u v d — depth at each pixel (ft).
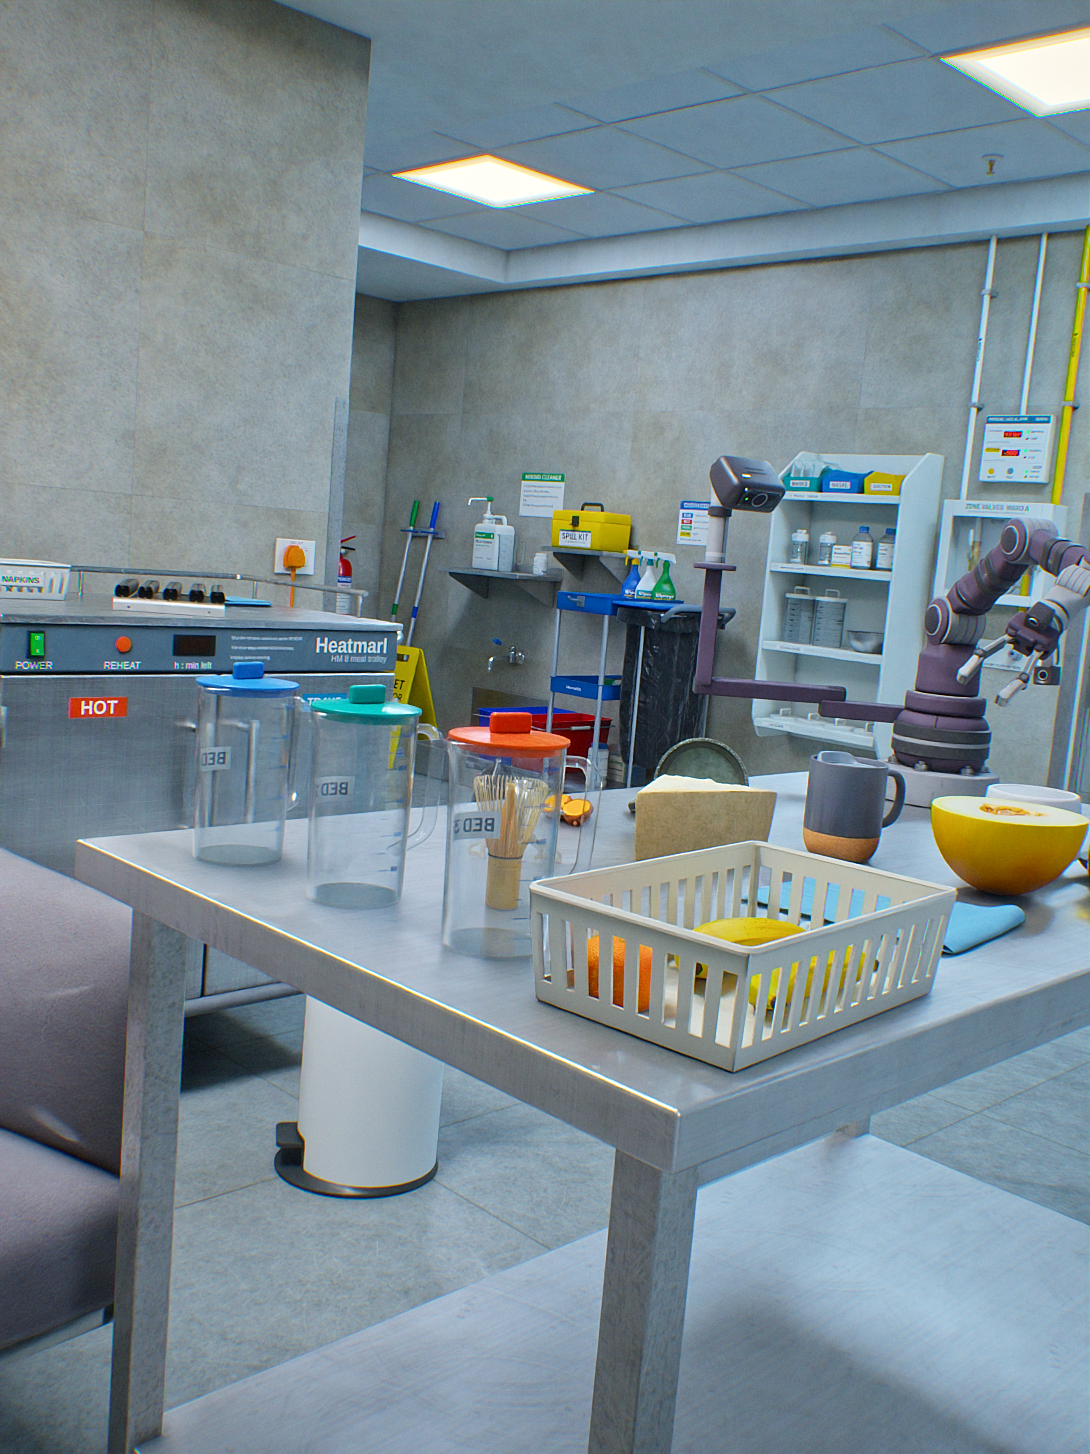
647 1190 2.811
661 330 20.238
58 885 5.306
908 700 6.372
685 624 18.510
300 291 11.446
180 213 10.613
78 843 4.286
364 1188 7.998
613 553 20.288
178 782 8.687
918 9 10.027
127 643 8.293
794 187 16.834
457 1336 5.245
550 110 14.659
